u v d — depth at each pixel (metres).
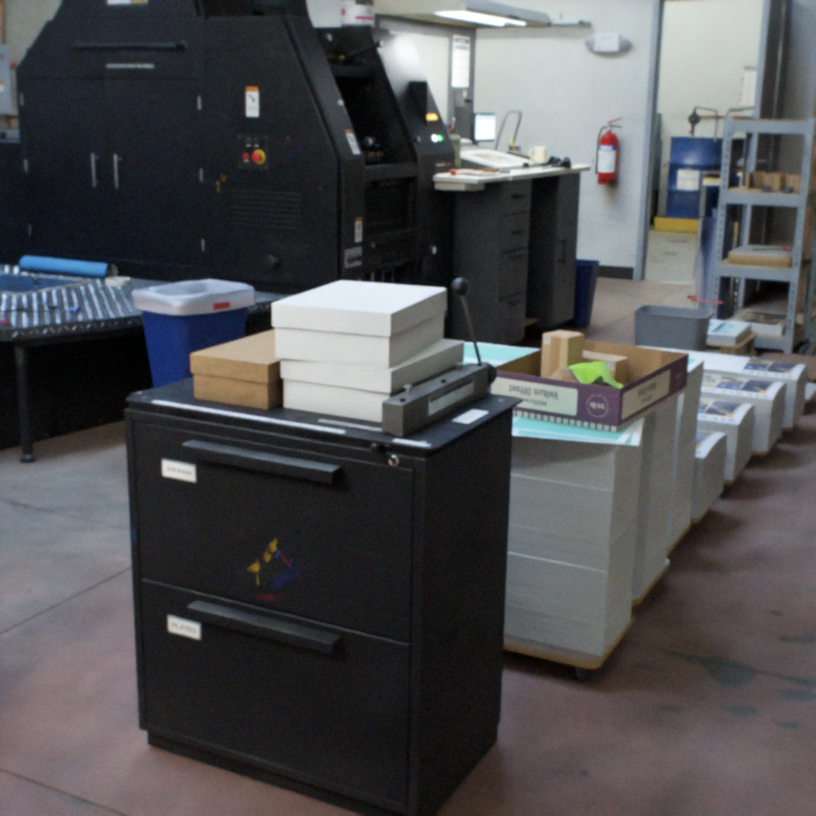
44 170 5.592
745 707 2.689
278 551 2.185
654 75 8.890
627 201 9.209
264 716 2.291
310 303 2.184
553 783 2.373
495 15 6.064
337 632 2.163
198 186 5.200
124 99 5.283
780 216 8.703
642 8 8.834
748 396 4.433
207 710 2.359
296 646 2.215
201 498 2.244
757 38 12.811
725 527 3.845
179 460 2.248
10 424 4.543
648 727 2.595
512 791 2.343
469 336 6.137
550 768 2.427
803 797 2.341
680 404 3.347
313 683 2.216
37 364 4.595
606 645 2.782
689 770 2.429
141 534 2.336
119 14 5.193
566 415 2.748
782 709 2.683
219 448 2.169
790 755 2.492
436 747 2.211
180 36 5.071
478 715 2.390
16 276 5.427
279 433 2.133
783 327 6.507
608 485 2.660
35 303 4.752
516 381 2.799
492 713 2.464
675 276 9.571
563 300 6.921
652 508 3.091
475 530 2.242
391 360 2.139
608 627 2.777
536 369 3.084
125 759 2.432
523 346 6.677
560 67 9.222
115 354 4.894
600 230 9.362
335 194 4.888
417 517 2.027
